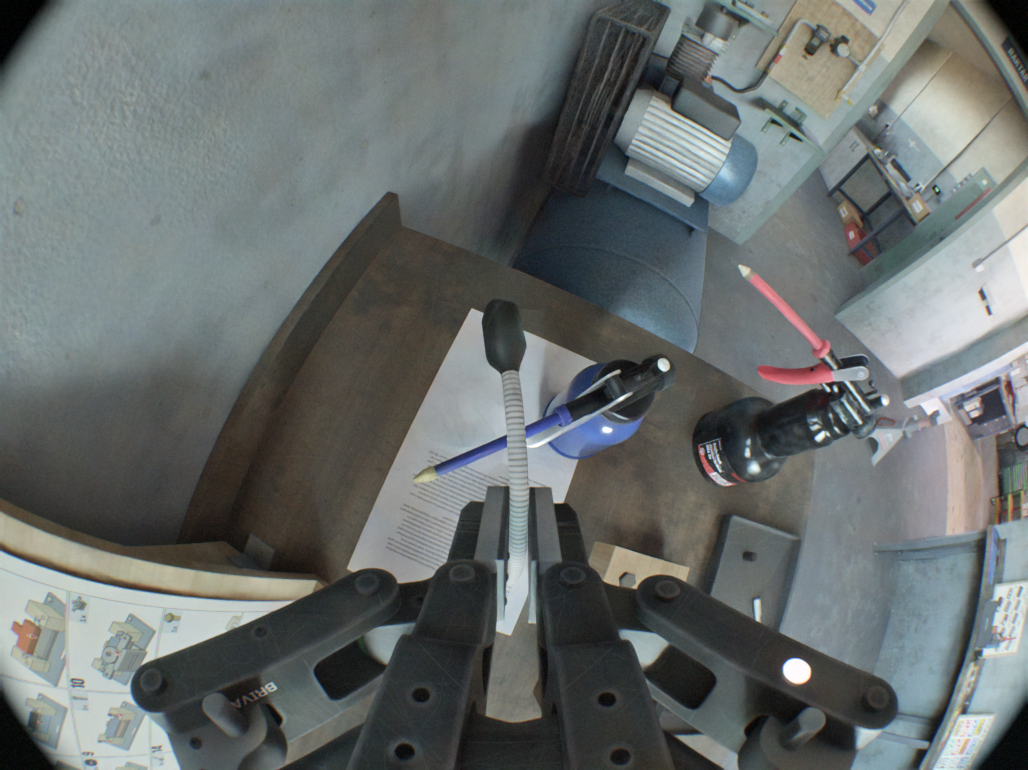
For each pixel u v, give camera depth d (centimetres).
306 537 26.0
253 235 19.3
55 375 7.0
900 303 144.2
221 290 18.5
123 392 12.3
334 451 29.1
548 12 41.5
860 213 270.0
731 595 29.7
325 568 25.4
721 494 33.8
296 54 13.2
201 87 9.0
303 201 22.6
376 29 17.3
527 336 36.1
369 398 31.3
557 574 6.5
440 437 31.2
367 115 23.7
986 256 70.3
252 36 9.5
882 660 100.8
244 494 25.9
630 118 57.5
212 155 12.5
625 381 20.3
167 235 12.2
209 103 10.2
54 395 7.1
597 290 65.1
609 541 30.4
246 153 14.9
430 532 28.2
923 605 94.4
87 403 9.5
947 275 103.0
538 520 8.6
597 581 6.3
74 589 5.4
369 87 21.5
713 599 5.4
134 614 8.6
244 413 24.0
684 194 66.9
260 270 21.6
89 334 9.0
